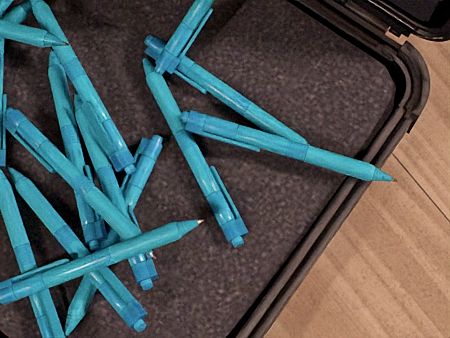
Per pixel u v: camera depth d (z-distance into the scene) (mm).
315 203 679
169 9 712
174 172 684
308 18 711
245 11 712
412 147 767
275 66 702
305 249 665
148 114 693
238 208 677
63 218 675
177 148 688
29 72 700
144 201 678
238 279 666
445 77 781
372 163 686
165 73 700
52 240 672
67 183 681
